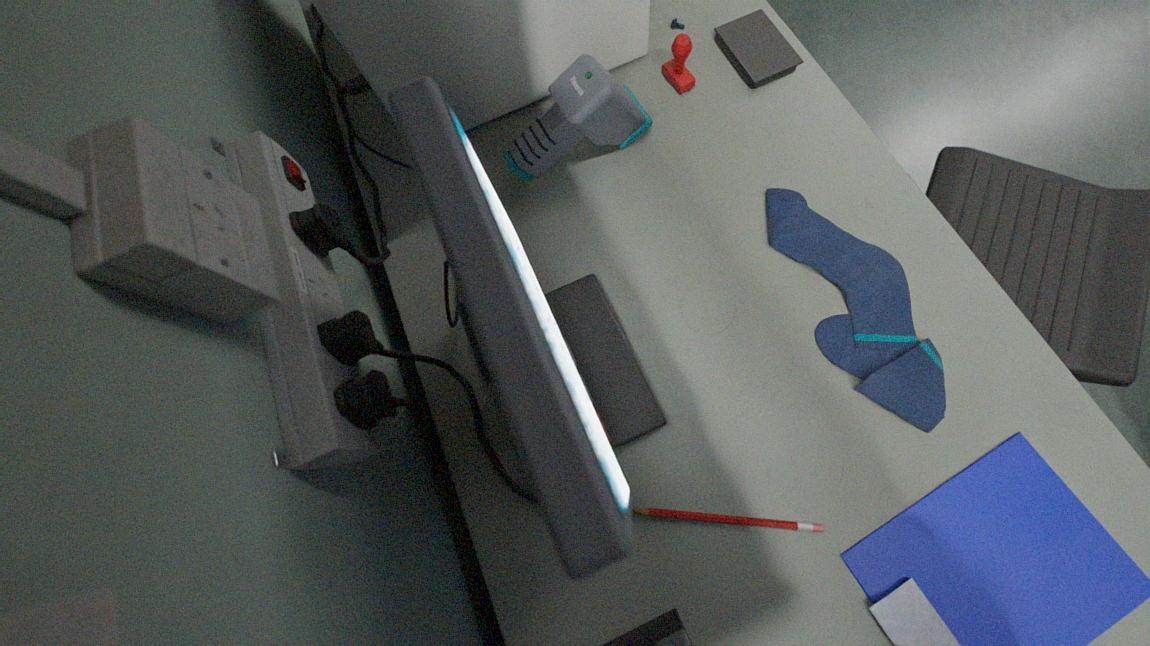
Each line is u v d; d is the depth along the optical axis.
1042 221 0.774
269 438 0.288
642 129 0.542
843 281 0.481
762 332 0.477
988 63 1.450
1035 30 1.476
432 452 0.516
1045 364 0.447
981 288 0.474
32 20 0.254
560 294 0.495
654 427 0.445
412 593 0.362
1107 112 1.365
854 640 0.389
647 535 0.426
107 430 0.199
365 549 0.331
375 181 0.574
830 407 0.449
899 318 0.469
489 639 0.452
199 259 0.242
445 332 0.504
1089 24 1.468
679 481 0.438
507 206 0.548
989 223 0.780
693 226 0.521
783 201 0.506
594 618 0.408
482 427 0.465
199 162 0.278
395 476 0.415
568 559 0.182
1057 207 0.778
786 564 0.410
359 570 0.315
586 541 0.183
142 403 0.219
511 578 0.423
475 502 0.446
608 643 0.399
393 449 0.434
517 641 0.407
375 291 0.562
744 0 0.621
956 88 1.430
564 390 0.206
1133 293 0.704
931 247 0.492
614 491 0.203
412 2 0.420
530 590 0.419
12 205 0.202
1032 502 0.408
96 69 0.284
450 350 0.497
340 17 0.406
